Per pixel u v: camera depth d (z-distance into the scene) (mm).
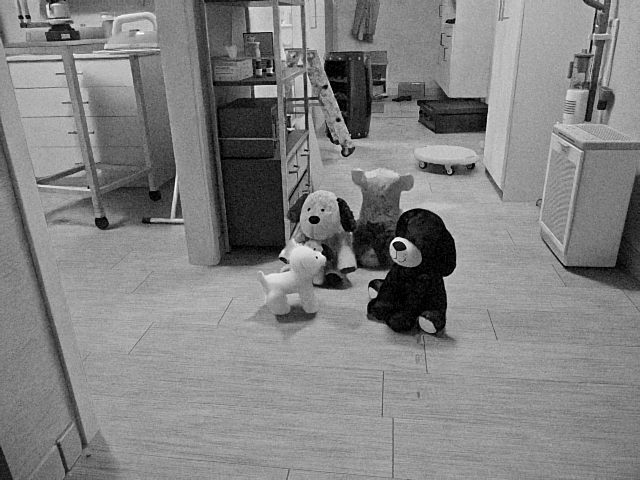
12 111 958
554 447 1190
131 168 2944
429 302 1683
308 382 1437
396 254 1636
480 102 4848
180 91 1885
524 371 1452
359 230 2127
